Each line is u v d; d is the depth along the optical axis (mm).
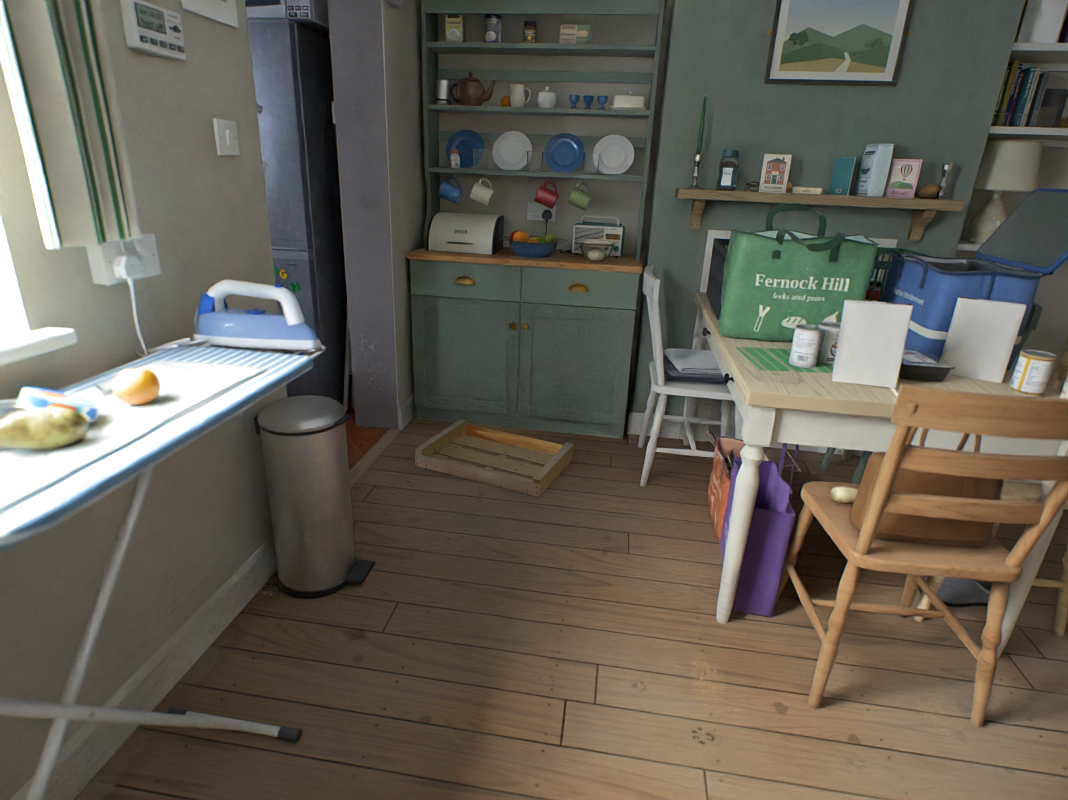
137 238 1281
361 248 2800
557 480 2653
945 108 2475
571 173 2997
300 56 2572
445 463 2652
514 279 2876
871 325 1578
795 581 1762
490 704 1534
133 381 996
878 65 2455
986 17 2355
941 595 1960
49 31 936
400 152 2776
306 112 2658
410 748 1410
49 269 1127
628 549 2188
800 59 2489
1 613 1095
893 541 1477
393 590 1929
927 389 1205
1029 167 2563
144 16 1254
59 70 956
